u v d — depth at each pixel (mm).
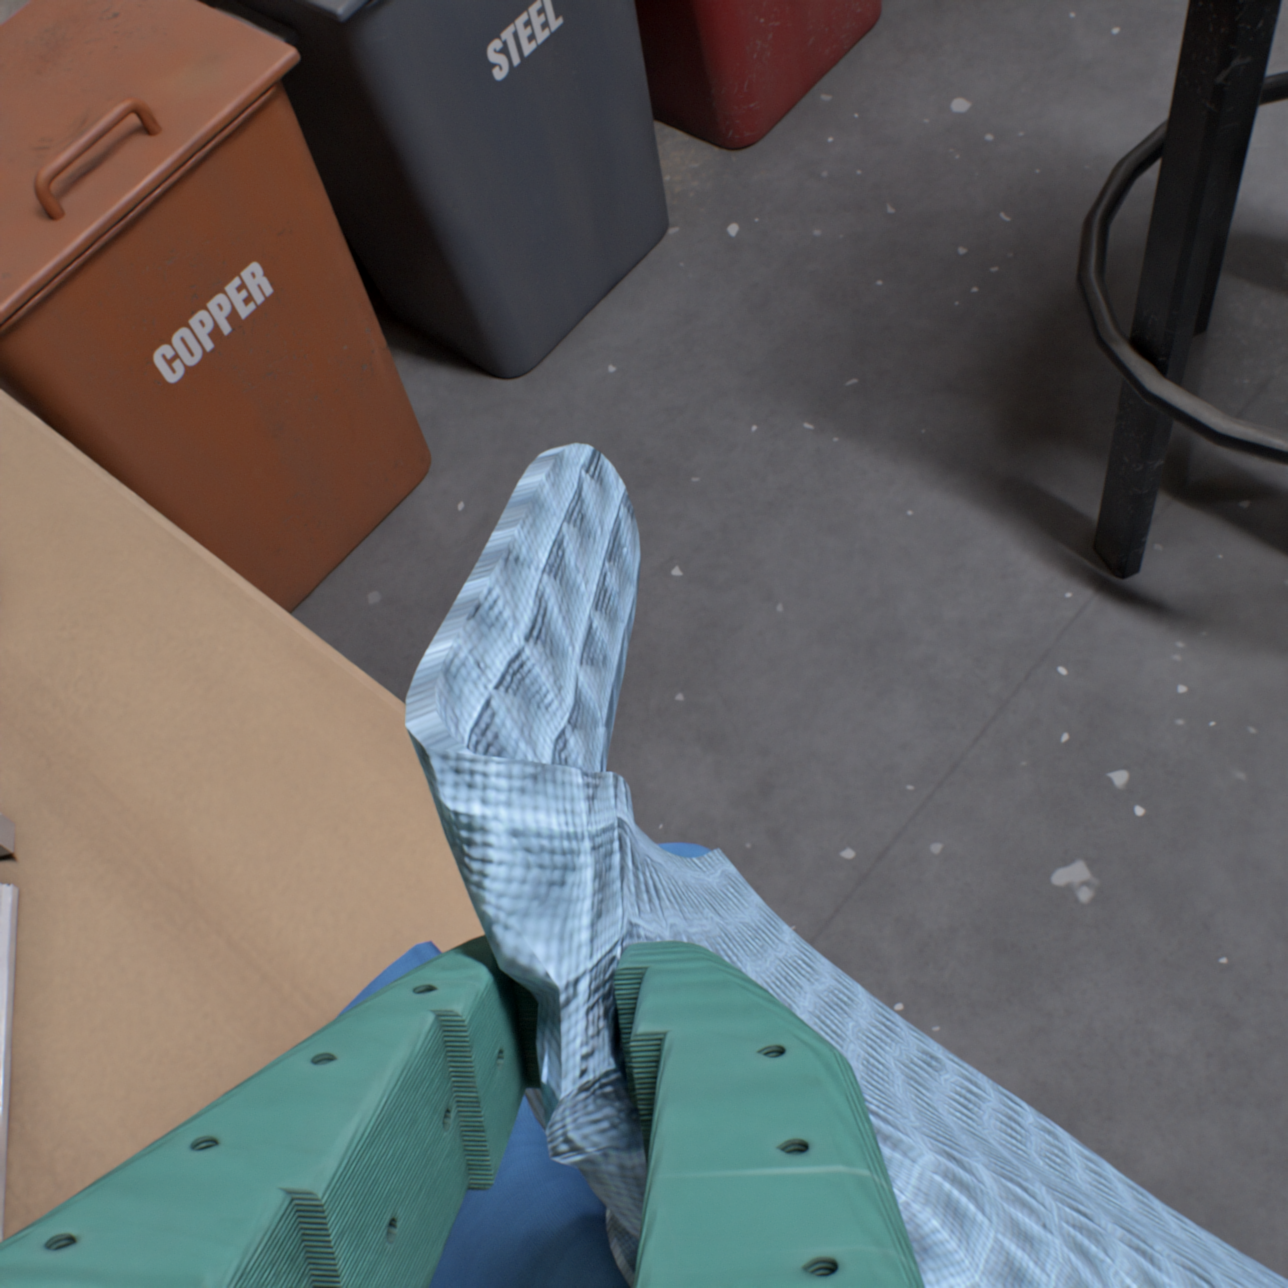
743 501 1493
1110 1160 1116
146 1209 82
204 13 1234
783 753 1345
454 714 110
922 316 1557
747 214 1689
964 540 1411
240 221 1238
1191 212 1009
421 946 318
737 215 1691
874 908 1254
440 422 1639
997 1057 1171
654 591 1464
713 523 1488
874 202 1653
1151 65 1659
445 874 337
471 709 113
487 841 103
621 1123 109
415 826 345
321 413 1429
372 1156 89
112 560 408
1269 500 1358
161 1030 334
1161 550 1358
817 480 1485
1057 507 1406
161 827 361
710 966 104
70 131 1195
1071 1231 158
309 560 1528
